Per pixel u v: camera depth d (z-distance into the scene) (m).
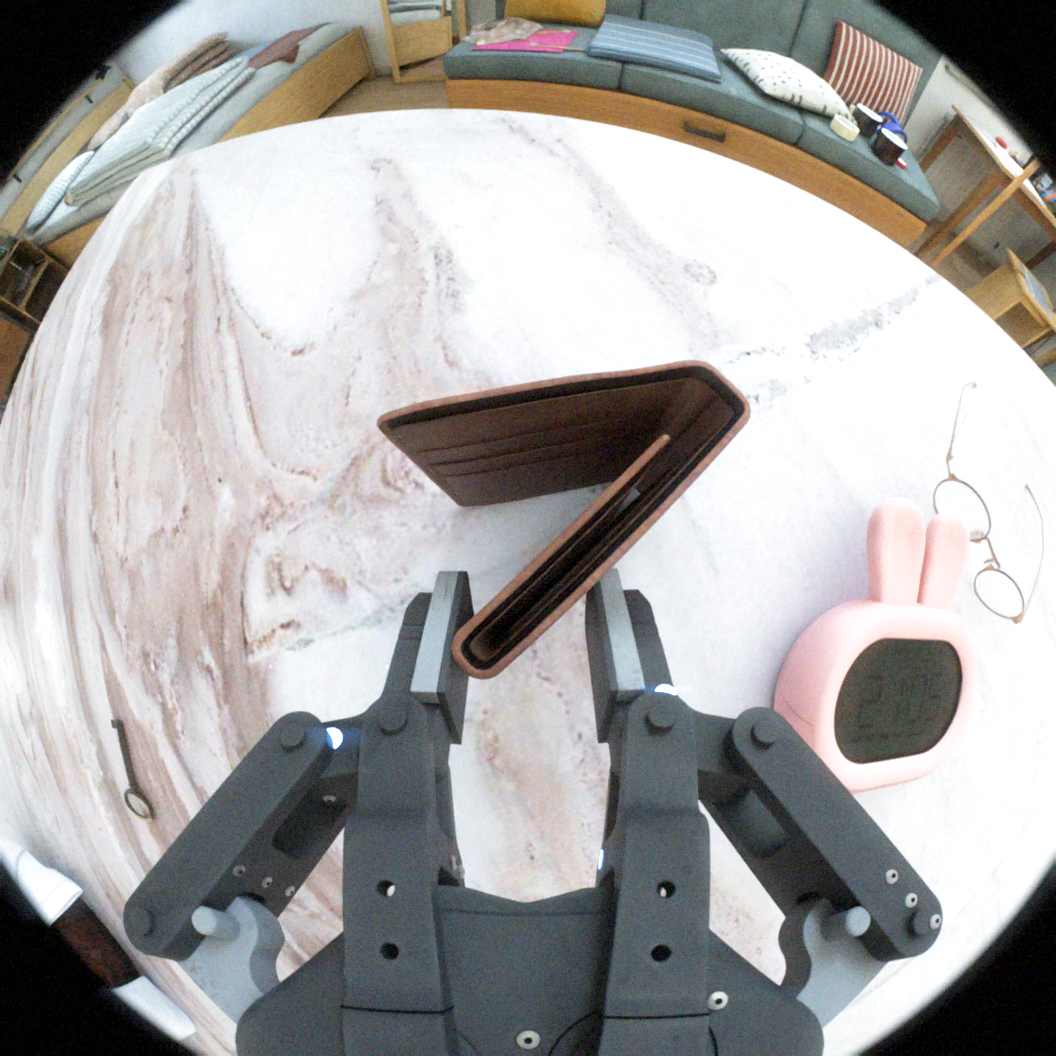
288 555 0.188
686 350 0.199
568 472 0.151
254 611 0.185
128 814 0.164
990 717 0.159
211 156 0.255
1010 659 0.164
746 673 0.175
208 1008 0.127
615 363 0.198
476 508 0.189
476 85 0.951
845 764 0.128
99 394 0.211
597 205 0.215
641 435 0.124
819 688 0.136
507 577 0.185
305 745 0.060
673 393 0.098
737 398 0.087
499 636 0.120
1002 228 0.864
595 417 0.106
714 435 0.088
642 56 0.755
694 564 0.183
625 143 0.227
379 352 0.202
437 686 0.073
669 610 0.181
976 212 0.919
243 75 0.759
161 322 0.217
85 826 0.159
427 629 0.085
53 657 0.182
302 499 0.192
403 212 0.219
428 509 0.190
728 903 0.154
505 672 0.179
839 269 0.208
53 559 0.193
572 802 0.169
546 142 0.228
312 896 0.160
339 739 0.066
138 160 0.689
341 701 0.178
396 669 0.081
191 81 0.689
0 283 0.825
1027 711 0.154
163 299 0.221
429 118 0.238
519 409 0.092
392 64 1.232
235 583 0.187
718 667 0.176
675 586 0.182
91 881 0.147
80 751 0.170
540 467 0.137
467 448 0.110
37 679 0.179
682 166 0.222
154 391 0.207
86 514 0.197
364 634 0.182
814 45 0.628
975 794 0.149
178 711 0.177
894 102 0.615
